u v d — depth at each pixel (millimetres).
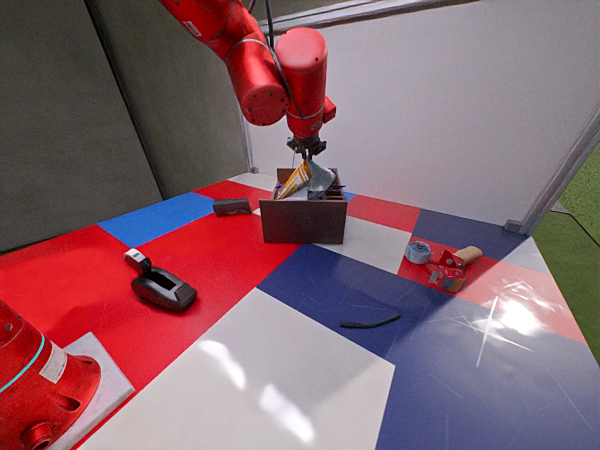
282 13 1195
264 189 1206
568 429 330
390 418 341
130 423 335
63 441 305
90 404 342
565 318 497
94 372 371
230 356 423
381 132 945
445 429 330
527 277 612
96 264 657
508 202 817
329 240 741
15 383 268
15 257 686
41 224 2305
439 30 710
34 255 694
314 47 367
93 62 2127
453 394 369
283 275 617
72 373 338
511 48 646
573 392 371
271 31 351
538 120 683
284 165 1326
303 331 468
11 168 2027
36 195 2201
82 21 1988
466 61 709
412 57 776
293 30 378
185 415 344
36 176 2153
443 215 939
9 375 262
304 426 332
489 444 315
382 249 725
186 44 1676
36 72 1921
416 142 891
